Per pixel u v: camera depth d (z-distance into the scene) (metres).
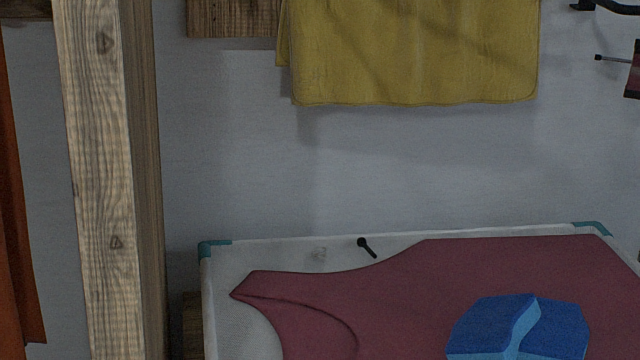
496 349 0.742
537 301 0.854
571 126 1.110
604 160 1.143
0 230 0.630
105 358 0.567
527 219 1.166
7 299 0.657
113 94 0.485
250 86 1.010
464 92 0.919
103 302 0.547
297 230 1.112
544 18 1.034
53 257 1.069
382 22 0.900
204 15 0.938
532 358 0.782
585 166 1.142
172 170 1.042
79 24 0.464
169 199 1.060
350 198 1.103
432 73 0.919
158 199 0.904
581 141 1.123
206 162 1.045
